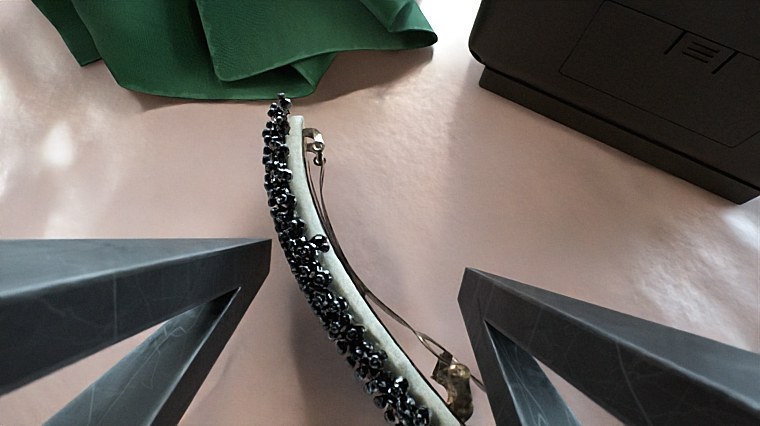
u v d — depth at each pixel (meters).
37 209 0.113
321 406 0.097
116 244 0.060
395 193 0.123
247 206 0.118
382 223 0.119
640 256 0.120
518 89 0.136
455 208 0.123
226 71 0.134
